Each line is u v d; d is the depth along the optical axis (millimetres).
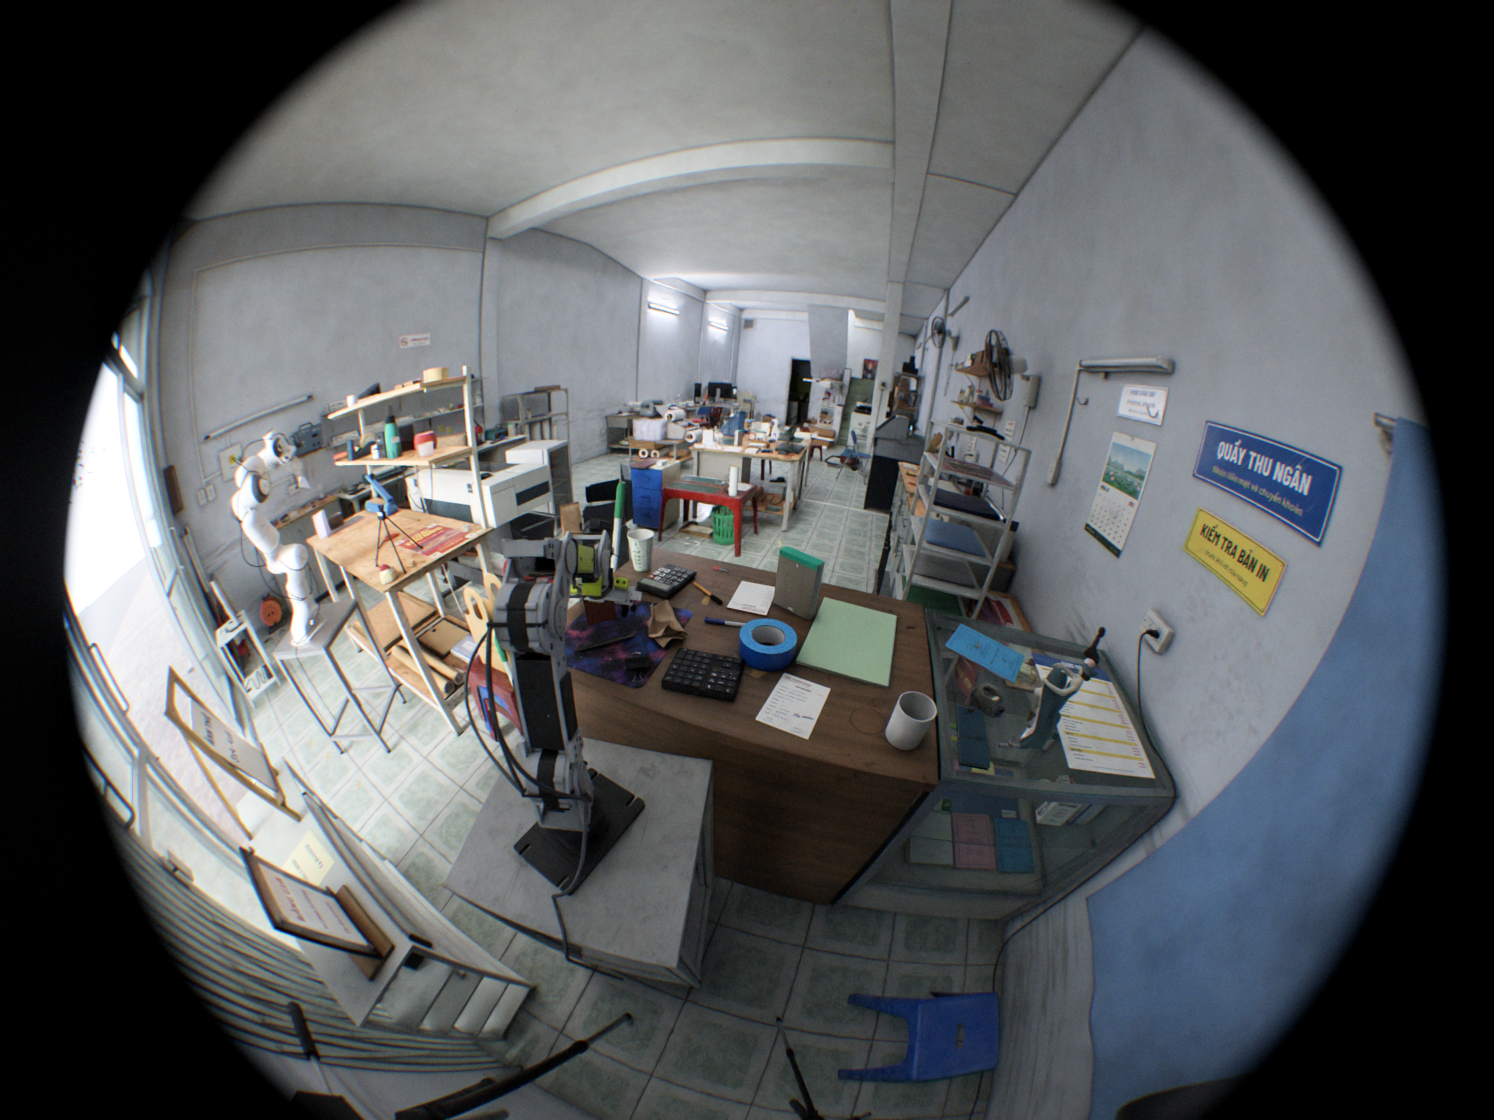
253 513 577
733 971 853
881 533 4152
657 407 6186
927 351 6802
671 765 662
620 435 6913
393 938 312
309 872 306
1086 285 1016
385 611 1793
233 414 875
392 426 1113
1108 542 1036
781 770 710
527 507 1942
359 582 2399
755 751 670
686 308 7597
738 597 1060
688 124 1533
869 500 4775
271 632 1559
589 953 744
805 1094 353
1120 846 588
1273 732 231
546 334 4318
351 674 1559
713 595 1046
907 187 1945
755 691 770
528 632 383
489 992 508
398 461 1130
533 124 1122
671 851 518
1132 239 585
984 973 773
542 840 482
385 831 930
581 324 4882
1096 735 664
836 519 4386
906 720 626
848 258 4371
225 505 1030
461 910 809
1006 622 1573
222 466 893
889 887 896
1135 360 751
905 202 2222
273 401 1249
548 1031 548
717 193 2866
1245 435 371
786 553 967
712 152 1915
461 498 1737
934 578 1638
